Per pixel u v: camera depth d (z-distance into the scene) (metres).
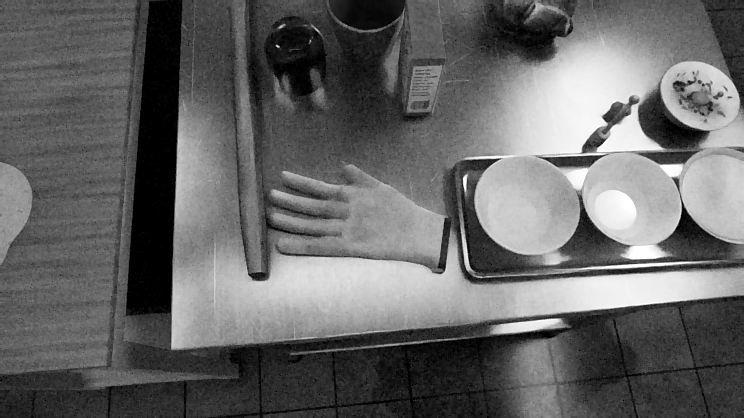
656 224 0.625
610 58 0.742
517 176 0.645
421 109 0.682
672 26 0.765
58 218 0.701
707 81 0.694
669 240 0.653
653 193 0.640
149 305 1.167
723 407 1.370
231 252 0.632
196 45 0.728
